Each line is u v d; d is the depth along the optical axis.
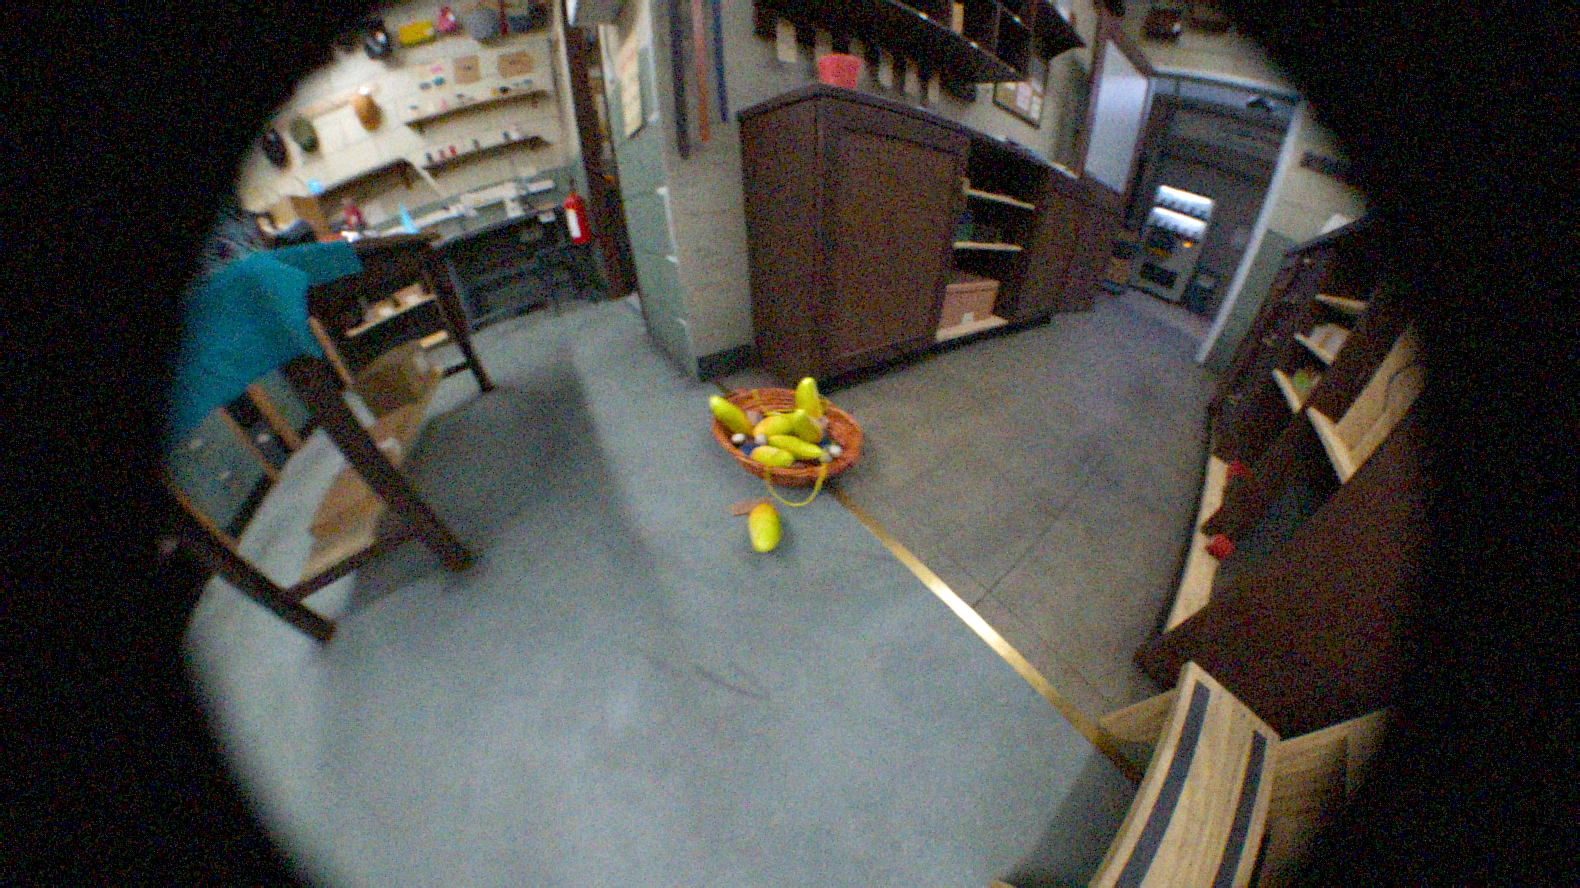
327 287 0.355
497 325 2.253
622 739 0.470
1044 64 1.047
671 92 0.650
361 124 0.941
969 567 0.707
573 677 0.537
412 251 0.766
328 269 0.302
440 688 0.477
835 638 0.608
